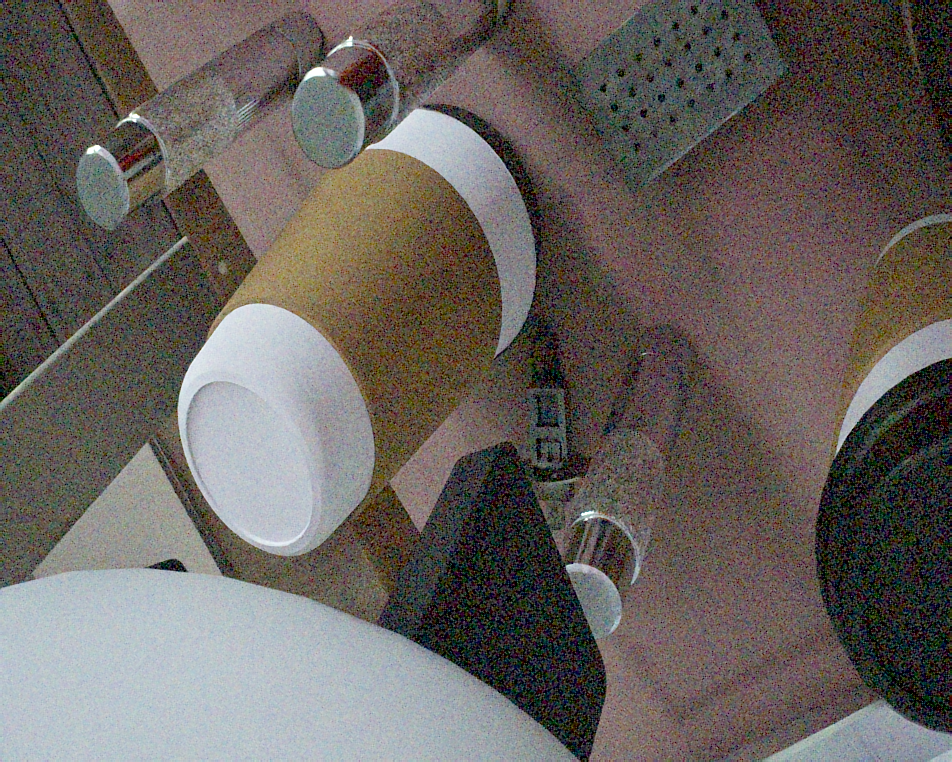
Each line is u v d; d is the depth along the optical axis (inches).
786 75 9.87
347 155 7.76
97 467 16.03
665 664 13.35
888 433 6.76
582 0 10.34
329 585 38.05
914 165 9.68
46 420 15.46
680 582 12.76
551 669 2.90
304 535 8.79
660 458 9.88
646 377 10.62
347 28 11.48
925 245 8.76
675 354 11.05
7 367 53.96
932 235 8.90
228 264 13.54
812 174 10.16
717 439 11.78
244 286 9.12
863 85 9.60
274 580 39.10
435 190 9.95
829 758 12.20
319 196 9.92
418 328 9.26
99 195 8.95
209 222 13.38
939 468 6.34
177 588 2.01
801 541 11.86
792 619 12.30
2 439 14.69
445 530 2.72
